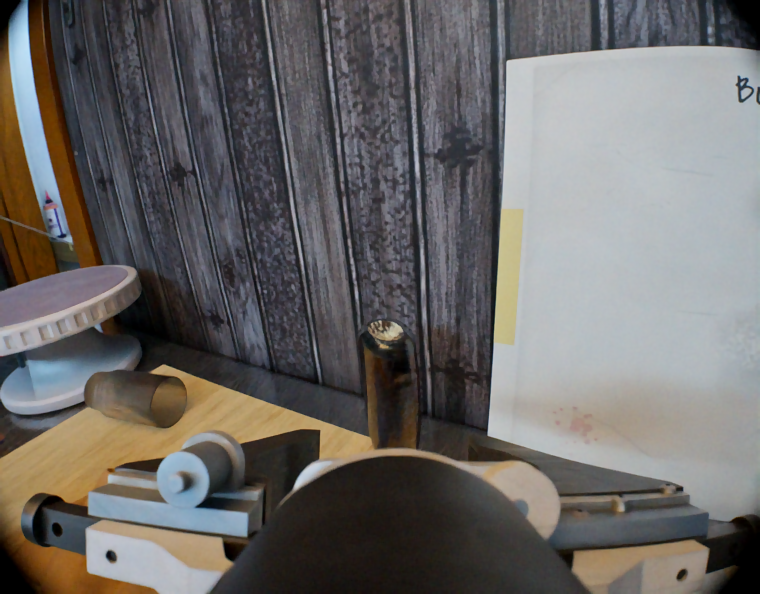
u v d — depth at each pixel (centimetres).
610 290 33.1
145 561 7.3
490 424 41.1
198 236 65.0
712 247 28.5
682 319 30.5
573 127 32.1
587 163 32.1
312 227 52.3
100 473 44.4
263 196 54.8
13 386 59.9
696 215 28.7
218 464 8.5
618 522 7.9
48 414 56.6
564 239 34.2
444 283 45.1
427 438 47.0
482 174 38.9
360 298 52.4
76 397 57.9
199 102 54.7
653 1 27.1
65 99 73.7
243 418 53.3
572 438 37.0
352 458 7.0
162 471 8.0
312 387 59.2
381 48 39.3
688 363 30.8
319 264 54.0
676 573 6.9
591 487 9.5
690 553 7.0
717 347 29.5
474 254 42.2
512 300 37.5
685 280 30.0
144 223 72.6
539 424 38.4
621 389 34.0
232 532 8.1
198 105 55.0
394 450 7.1
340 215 49.3
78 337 63.1
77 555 30.3
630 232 31.5
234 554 7.9
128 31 57.4
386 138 42.6
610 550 7.5
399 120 41.1
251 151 53.1
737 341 28.6
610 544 7.8
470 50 35.4
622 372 33.7
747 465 29.2
